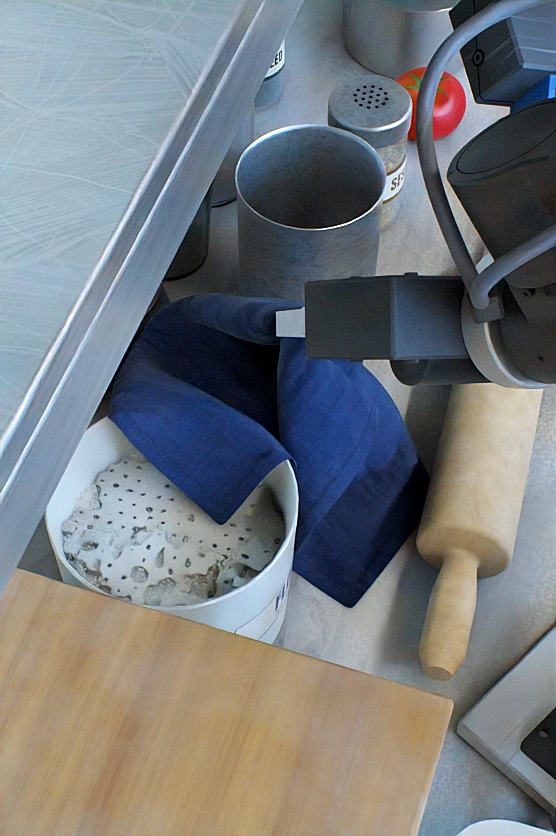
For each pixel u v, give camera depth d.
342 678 0.664
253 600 0.778
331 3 1.210
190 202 0.388
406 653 0.852
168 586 0.798
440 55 0.586
